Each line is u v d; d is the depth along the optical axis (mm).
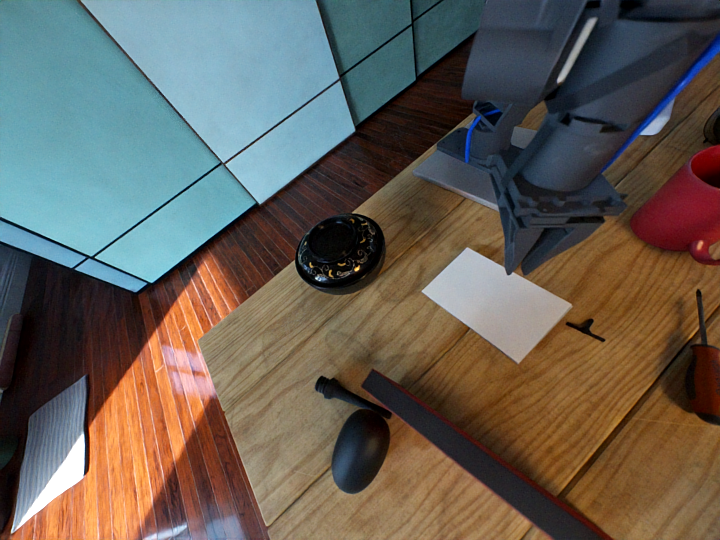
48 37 964
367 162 1791
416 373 325
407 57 1933
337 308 410
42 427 1441
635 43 133
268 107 1533
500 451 263
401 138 1814
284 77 1490
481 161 436
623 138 169
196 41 1186
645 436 238
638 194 356
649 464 229
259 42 1327
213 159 1548
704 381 229
